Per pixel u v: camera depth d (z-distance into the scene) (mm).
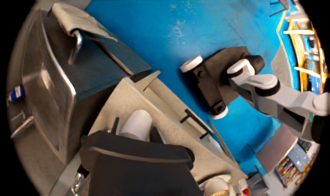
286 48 692
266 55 797
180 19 758
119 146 70
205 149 229
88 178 172
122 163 58
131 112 198
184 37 814
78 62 162
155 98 286
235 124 1086
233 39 788
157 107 200
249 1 572
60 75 91
